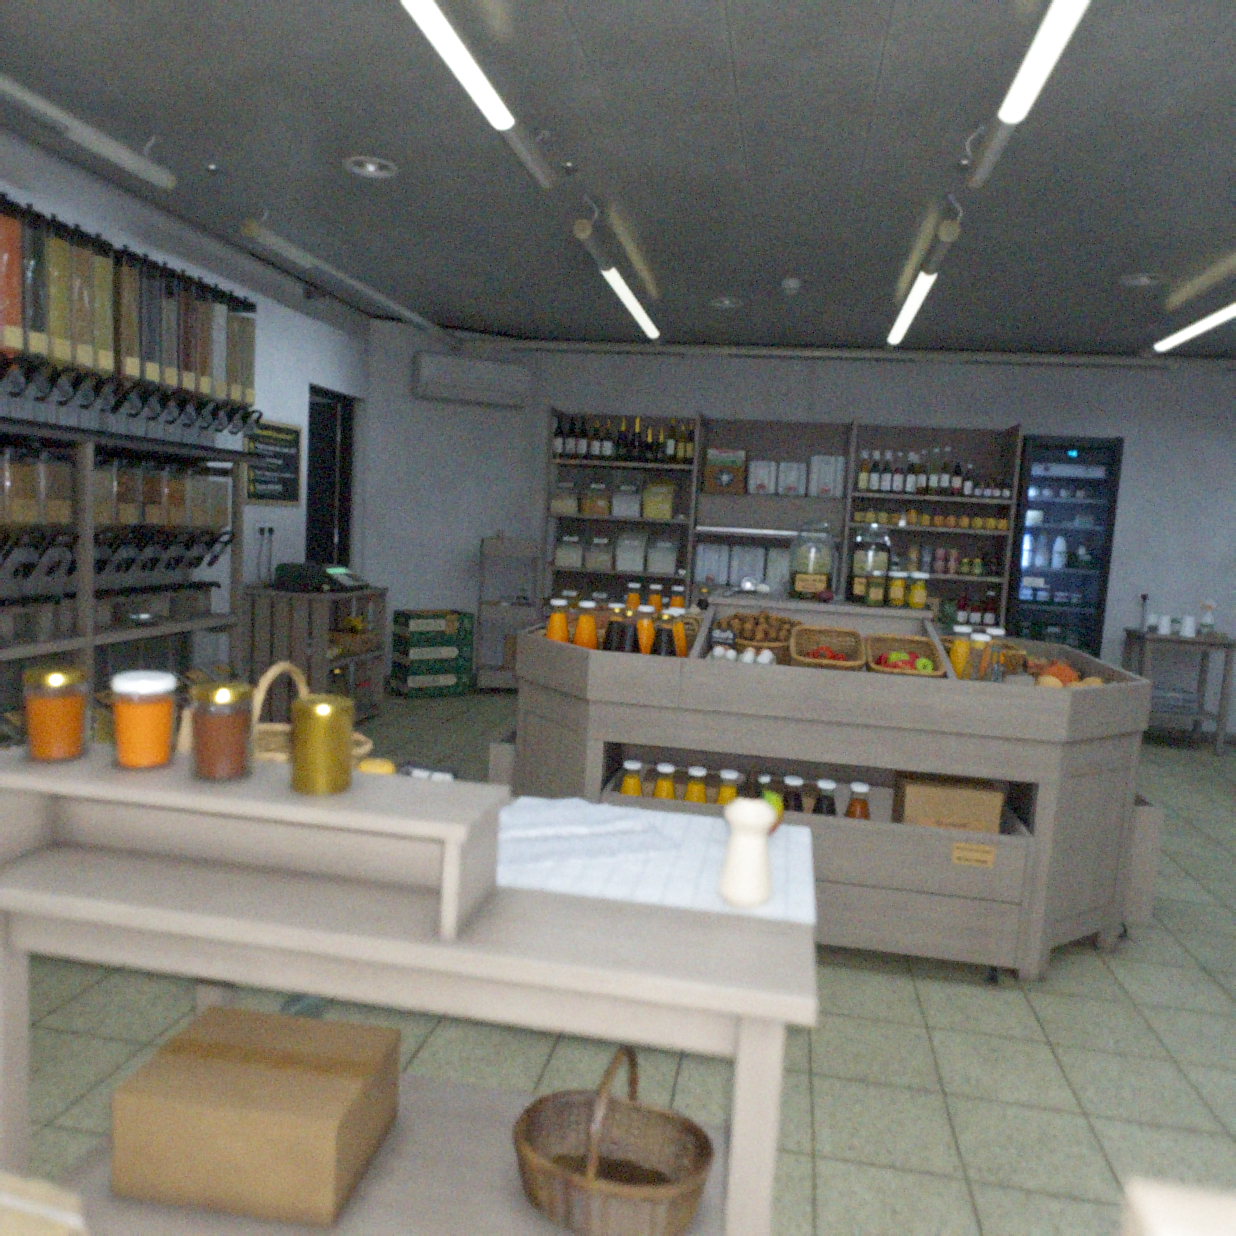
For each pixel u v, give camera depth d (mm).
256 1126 1349
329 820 1111
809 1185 1853
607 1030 1106
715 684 2839
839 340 6466
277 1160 1350
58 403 3567
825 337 6394
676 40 2589
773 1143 1069
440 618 6446
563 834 1468
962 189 3563
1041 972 2776
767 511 6580
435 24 2233
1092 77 2660
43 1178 1753
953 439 6575
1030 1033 2479
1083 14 2349
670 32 2549
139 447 3866
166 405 4066
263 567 5438
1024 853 2643
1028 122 2967
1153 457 6402
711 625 3330
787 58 2652
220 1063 1460
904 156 3286
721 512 6636
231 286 4940
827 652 3007
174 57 2860
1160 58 2537
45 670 1262
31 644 3405
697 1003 1038
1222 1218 513
